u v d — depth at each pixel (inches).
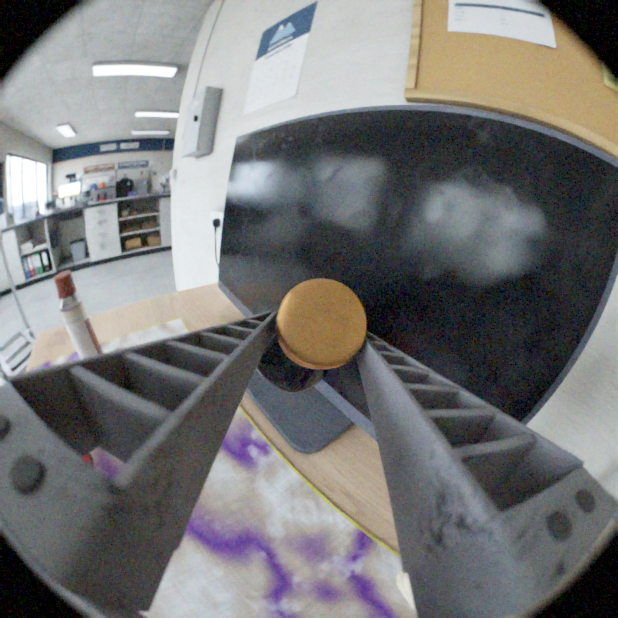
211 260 41.31
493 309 4.68
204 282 47.58
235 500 7.64
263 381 14.35
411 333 6.72
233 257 15.29
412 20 5.76
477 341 5.13
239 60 20.62
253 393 13.31
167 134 195.92
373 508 8.04
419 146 5.14
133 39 24.10
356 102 13.14
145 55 38.44
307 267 9.80
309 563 5.35
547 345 3.53
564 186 2.43
